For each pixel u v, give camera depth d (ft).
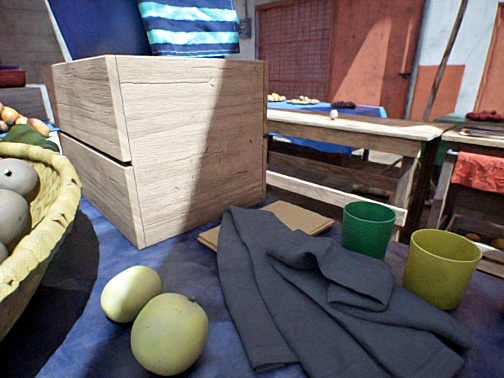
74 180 1.117
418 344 0.882
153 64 1.237
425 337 0.896
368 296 1.050
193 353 0.790
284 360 0.860
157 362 0.747
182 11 1.353
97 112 1.352
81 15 1.527
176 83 1.333
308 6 15.675
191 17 1.390
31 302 1.107
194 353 0.793
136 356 0.764
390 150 4.847
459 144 4.278
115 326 1.004
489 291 1.150
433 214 4.766
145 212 1.411
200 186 1.596
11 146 1.754
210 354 0.901
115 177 1.411
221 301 1.119
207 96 1.465
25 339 0.946
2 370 0.839
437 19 11.477
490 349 0.900
